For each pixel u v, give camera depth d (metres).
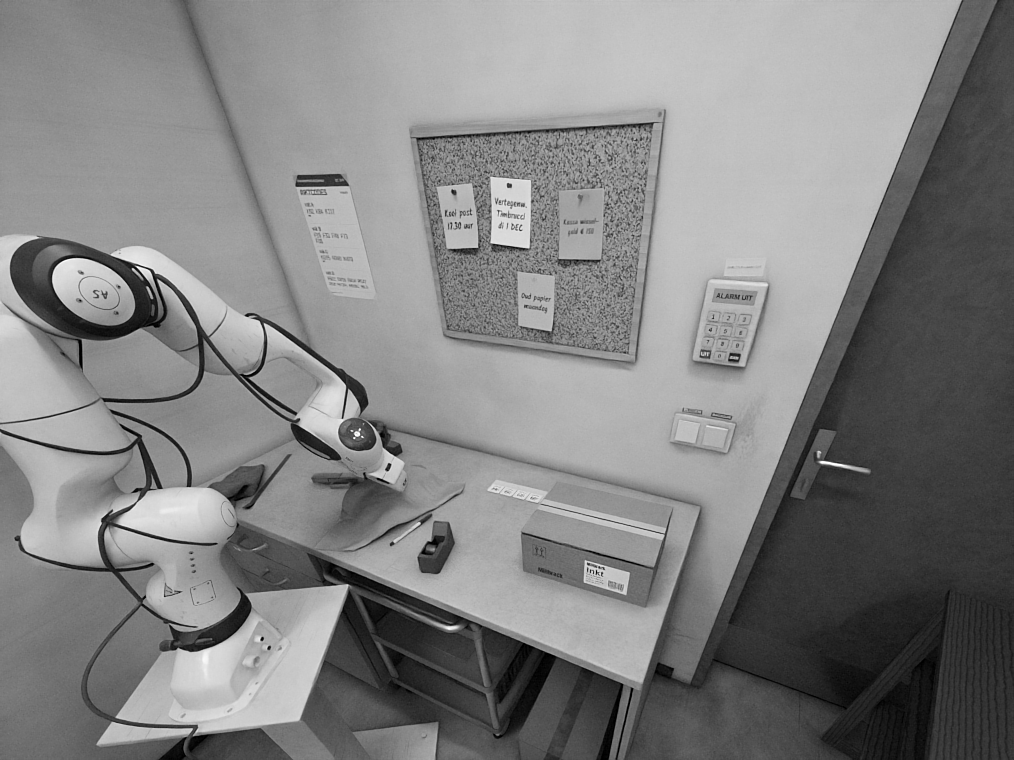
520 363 1.182
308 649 0.852
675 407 1.061
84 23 0.883
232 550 1.391
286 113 1.053
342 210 1.142
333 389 0.848
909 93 0.625
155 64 0.990
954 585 1.171
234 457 1.387
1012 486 0.979
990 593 1.142
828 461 1.070
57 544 0.570
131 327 0.510
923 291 0.853
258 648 0.803
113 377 1.071
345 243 1.199
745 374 0.946
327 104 0.997
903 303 0.876
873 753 1.222
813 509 1.219
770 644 1.601
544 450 1.329
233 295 1.259
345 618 1.329
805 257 0.784
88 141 0.930
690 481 1.167
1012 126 0.692
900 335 0.908
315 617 0.917
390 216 1.094
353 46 0.903
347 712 1.630
